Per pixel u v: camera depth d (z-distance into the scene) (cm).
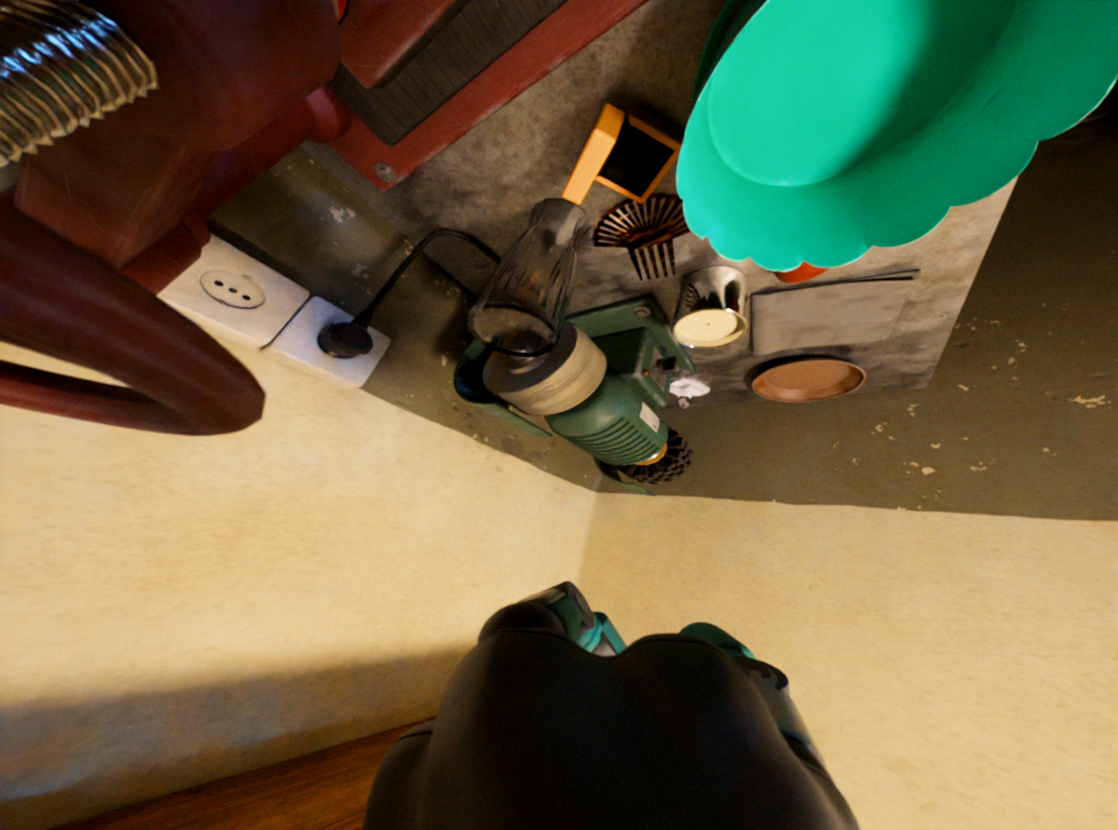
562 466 71.2
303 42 10.8
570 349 35.9
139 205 14.6
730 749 6.9
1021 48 20.7
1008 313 58.7
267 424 33.7
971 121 23.4
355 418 40.1
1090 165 64.8
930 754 39.7
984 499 48.4
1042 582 42.2
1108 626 38.5
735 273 41.2
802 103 26.6
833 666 47.1
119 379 5.7
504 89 27.6
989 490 48.6
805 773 7.3
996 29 21.8
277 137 26.7
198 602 29.1
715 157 30.2
